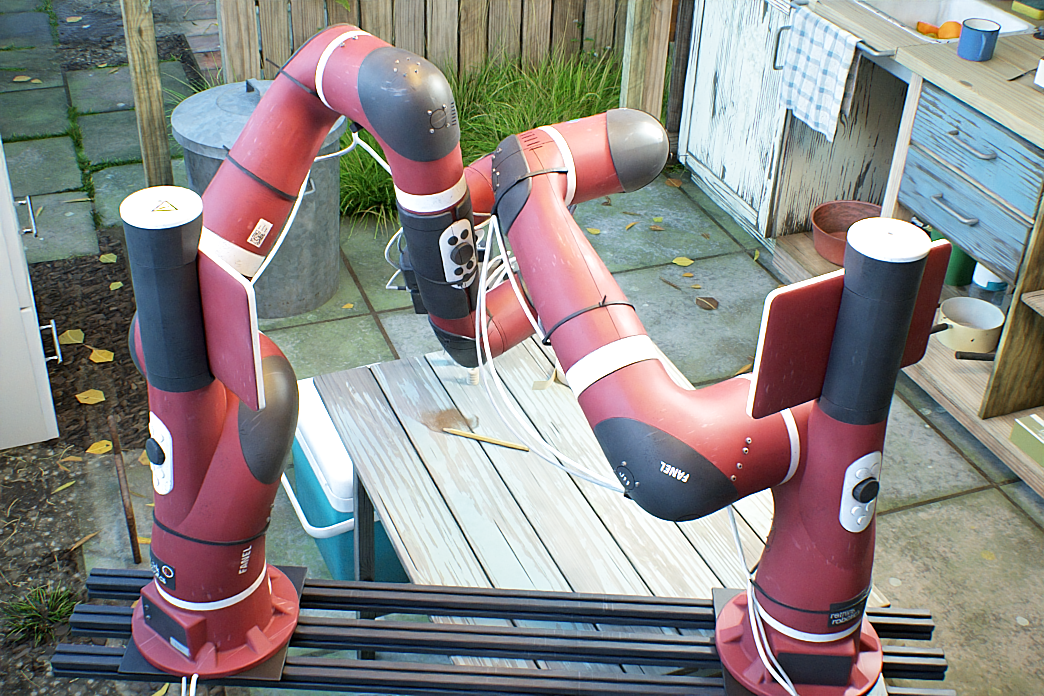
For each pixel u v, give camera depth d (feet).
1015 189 9.290
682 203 13.991
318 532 8.312
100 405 10.619
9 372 9.749
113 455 10.054
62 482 9.768
